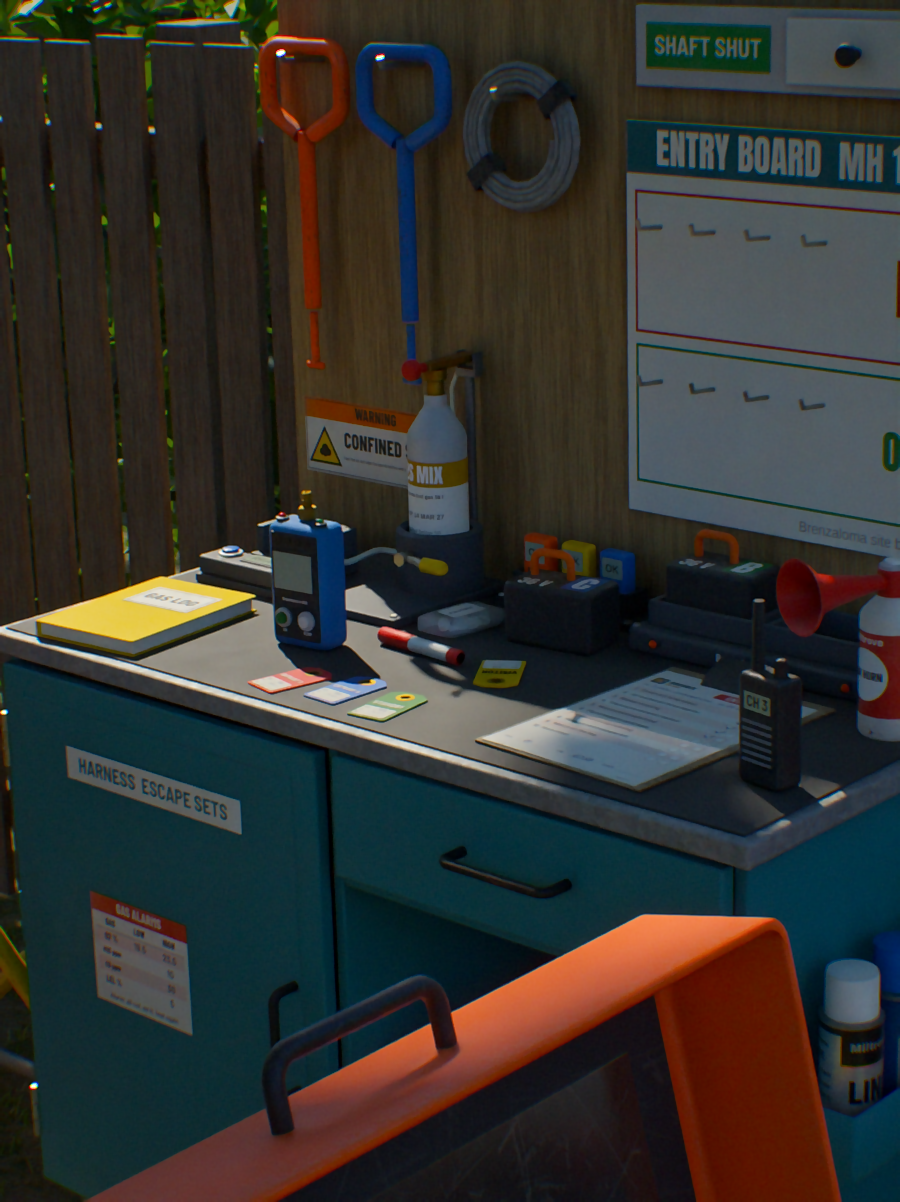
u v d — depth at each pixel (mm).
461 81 3109
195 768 2919
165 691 2929
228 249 3672
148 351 3843
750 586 2874
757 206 2853
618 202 2990
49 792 3119
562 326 3091
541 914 2605
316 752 2788
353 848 2775
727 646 2879
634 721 2718
